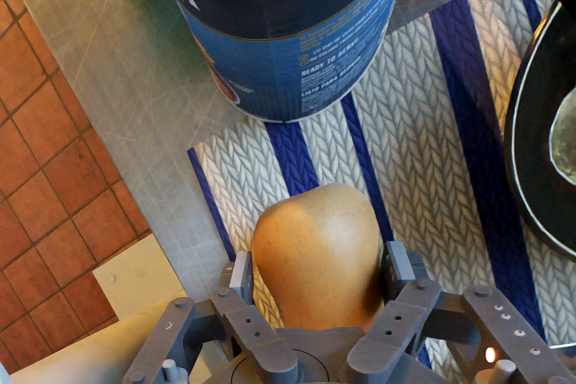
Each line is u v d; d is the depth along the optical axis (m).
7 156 1.163
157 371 0.145
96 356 0.512
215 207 0.230
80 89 0.230
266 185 0.219
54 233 1.209
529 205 0.158
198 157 0.223
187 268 0.250
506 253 0.203
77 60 0.225
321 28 0.127
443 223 0.205
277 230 0.178
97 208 1.151
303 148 0.209
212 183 0.226
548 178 0.186
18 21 1.035
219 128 0.219
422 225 0.208
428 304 0.145
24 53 1.056
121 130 0.232
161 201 0.240
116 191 1.121
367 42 0.157
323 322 0.189
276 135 0.210
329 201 0.169
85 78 0.227
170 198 0.238
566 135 0.181
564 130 0.180
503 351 0.123
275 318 0.243
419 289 0.152
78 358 0.488
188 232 0.242
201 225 0.239
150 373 0.145
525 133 0.177
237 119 0.216
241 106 0.202
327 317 0.187
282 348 0.130
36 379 0.414
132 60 0.218
